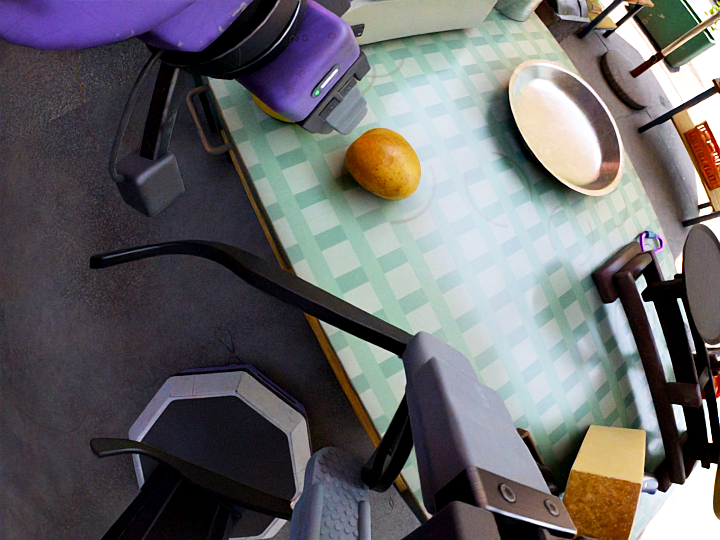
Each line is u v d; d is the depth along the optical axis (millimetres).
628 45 1907
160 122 122
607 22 1659
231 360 1032
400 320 366
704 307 313
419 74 423
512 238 415
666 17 1812
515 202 425
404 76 417
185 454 739
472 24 438
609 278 423
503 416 93
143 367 962
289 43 124
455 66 440
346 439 1074
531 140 447
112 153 111
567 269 430
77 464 846
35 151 947
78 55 1028
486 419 85
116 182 131
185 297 1027
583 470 292
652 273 424
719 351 543
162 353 984
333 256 360
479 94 441
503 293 400
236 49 104
